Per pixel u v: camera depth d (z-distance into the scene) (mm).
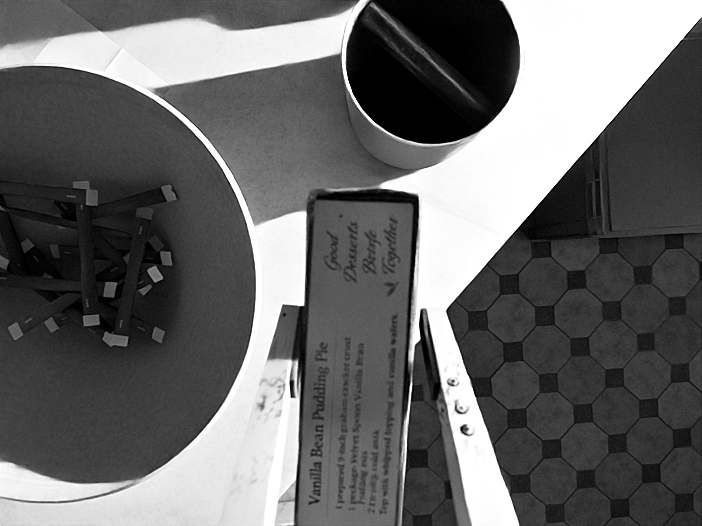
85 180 367
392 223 135
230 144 429
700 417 1351
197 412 319
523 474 1352
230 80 427
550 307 1340
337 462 137
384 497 136
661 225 912
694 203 912
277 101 428
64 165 356
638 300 1341
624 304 1341
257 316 307
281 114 429
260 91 428
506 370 1344
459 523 103
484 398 1345
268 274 432
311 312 137
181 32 426
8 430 336
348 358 136
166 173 341
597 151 935
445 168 431
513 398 1346
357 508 137
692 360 1347
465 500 99
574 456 1352
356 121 365
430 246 433
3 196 347
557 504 1355
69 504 437
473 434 112
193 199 339
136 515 437
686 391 1349
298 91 428
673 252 1338
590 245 1336
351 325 136
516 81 320
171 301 390
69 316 376
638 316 1342
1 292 371
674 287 1341
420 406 1345
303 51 427
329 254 137
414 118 405
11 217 366
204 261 354
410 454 1348
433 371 130
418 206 133
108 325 388
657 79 905
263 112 428
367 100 409
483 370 1343
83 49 425
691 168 910
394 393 135
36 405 352
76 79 306
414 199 134
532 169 431
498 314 1339
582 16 428
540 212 1251
